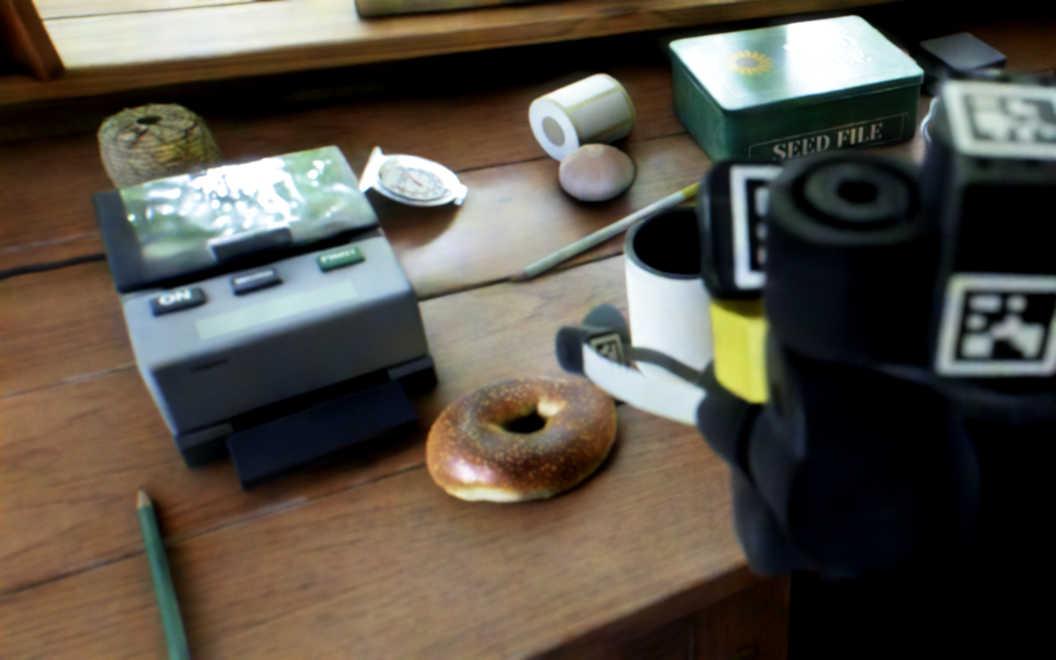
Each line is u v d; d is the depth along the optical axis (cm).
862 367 25.2
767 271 24.1
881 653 134.9
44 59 70.3
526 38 89.3
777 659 71.5
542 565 55.9
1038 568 149.9
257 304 56.5
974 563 148.8
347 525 55.9
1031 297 23.3
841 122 91.7
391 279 59.8
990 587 145.9
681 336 64.6
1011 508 25.2
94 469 56.1
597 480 61.0
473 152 85.4
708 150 89.7
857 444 26.0
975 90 24.2
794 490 25.4
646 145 90.5
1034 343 24.3
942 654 136.3
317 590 52.7
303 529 55.3
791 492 25.4
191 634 49.8
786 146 89.3
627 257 62.9
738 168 33.4
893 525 26.6
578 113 83.7
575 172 80.1
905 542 26.8
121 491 55.3
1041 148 22.5
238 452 56.0
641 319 64.8
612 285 75.0
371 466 59.2
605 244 78.6
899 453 26.5
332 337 57.7
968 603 143.2
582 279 75.0
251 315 55.7
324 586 52.9
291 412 58.7
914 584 144.2
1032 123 23.4
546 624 53.3
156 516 54.5
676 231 68.2
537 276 74.5
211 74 77.1
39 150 76.5
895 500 26.5
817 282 22.9
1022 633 140.8
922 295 24.2
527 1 90.5
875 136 95.1
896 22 123.0
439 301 70.8
